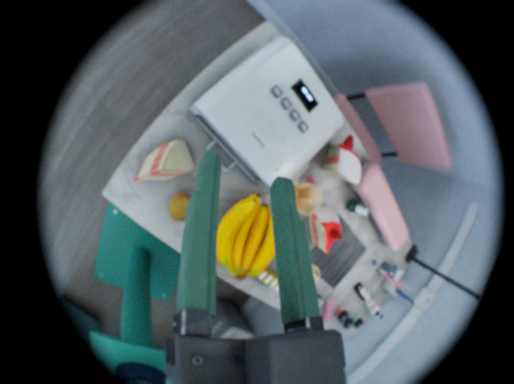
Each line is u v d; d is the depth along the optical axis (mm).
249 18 1047
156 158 366
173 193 449
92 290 1076
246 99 352
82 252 1008
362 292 786
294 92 380
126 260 1132
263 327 1339
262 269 514
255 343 71
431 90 758
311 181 563
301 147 417
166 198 445
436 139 711
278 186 168
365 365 791
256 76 347
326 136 437
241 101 350
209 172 133
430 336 691
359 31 784
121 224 1076
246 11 1025
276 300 645
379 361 763
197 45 996
